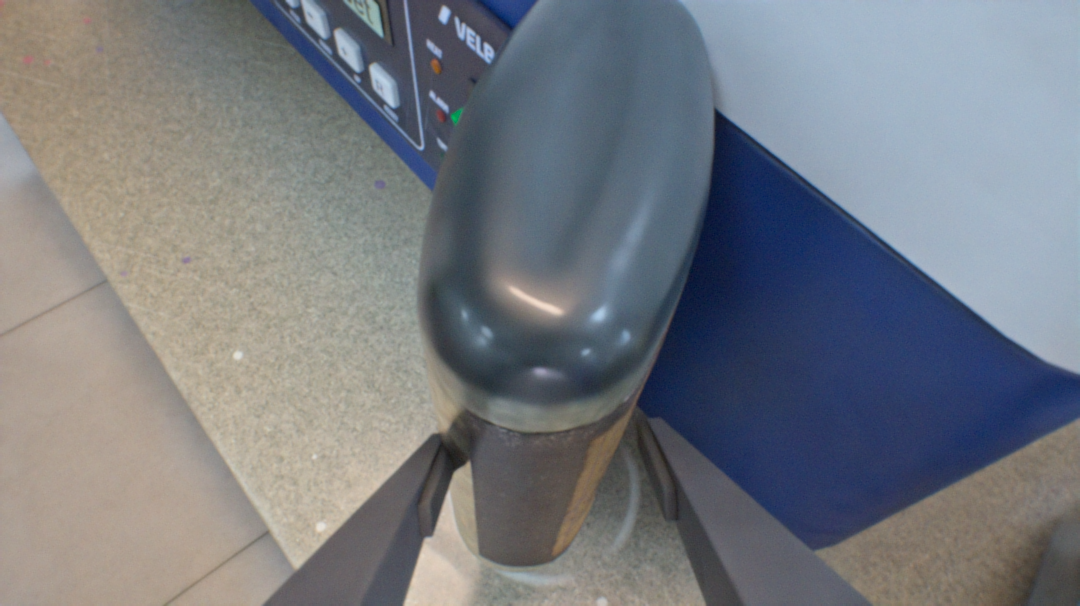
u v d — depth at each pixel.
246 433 0.279
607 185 0.094
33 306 1.254
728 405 0.212
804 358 0.171
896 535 0.274
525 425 0.093
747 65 0.130
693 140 0.103
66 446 1.129
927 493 0.184
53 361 1.202
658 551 0.265
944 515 0.279
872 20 0.107
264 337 0.301
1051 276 0.107
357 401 0.289
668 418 0.249
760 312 0.175
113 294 1.276
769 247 0.159
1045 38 0.090
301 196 0.341
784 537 0.081
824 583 0.071
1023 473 0.290
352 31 0.274
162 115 0.362
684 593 0.258
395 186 0.348
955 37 0.099
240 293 0.311
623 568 0.261
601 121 0.103
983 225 0.111
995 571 0.269
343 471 0.274
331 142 0.360
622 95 0.105
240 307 0.308
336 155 0.356
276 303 0.310
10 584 1.022
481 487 0.123
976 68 0.099
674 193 0.097
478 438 0.102
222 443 0.276
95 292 1.275
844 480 0.188
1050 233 0.104
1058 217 0.101
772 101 0.130
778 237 0.155
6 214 1.350
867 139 0.119
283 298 0.311
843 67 0.115
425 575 0.256
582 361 0.085
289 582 0.079
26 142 0.348
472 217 0.091
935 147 0.110
